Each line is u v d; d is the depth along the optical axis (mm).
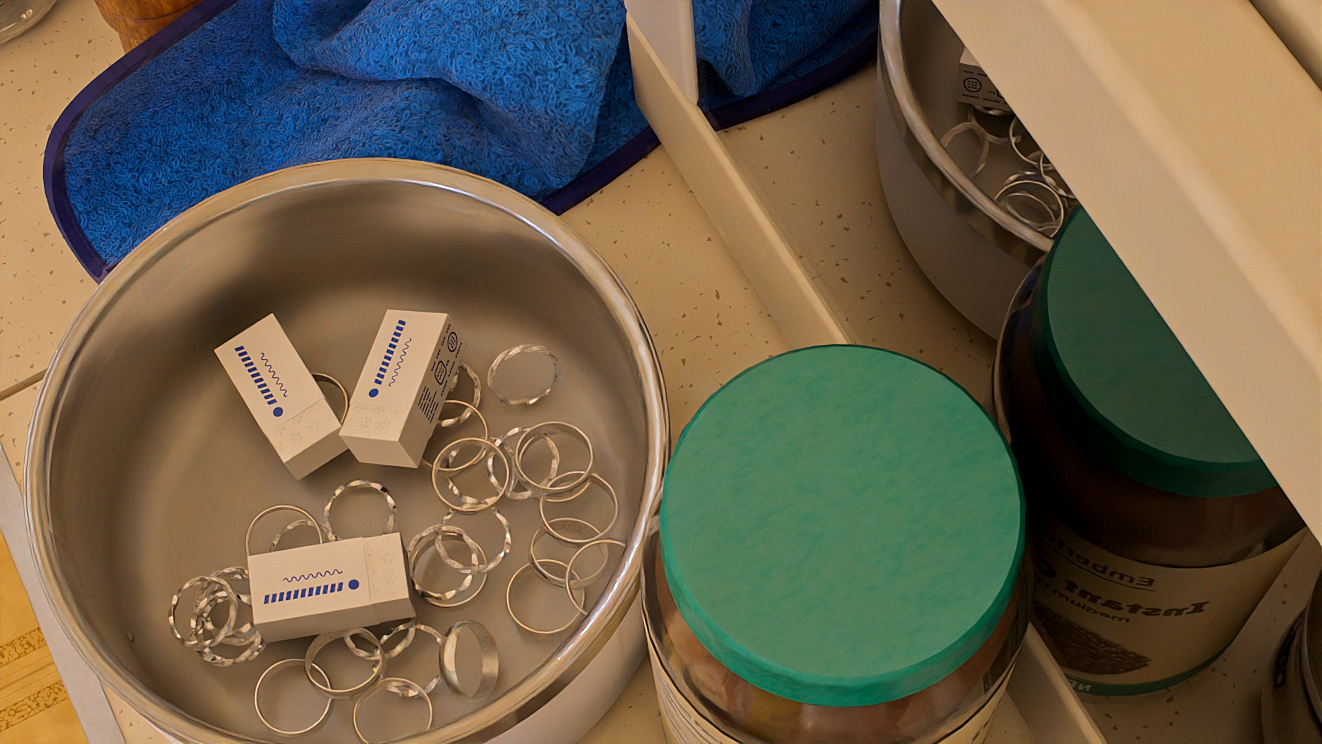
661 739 542
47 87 644
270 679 544
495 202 532
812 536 396
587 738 543
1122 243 323
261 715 533
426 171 536
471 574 543
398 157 577
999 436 403
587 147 590
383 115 585
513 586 550
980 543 394
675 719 459
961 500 398
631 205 613
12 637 1530
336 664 545
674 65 542
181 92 600
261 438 576
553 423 556
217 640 535
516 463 549
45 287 612
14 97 644
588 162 615
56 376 516
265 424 553
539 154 601
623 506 560
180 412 576
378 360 560
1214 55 299
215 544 562
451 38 582
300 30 616
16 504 580
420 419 553
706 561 395
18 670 1519
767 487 401
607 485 552
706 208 586
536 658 543
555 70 578
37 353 602
